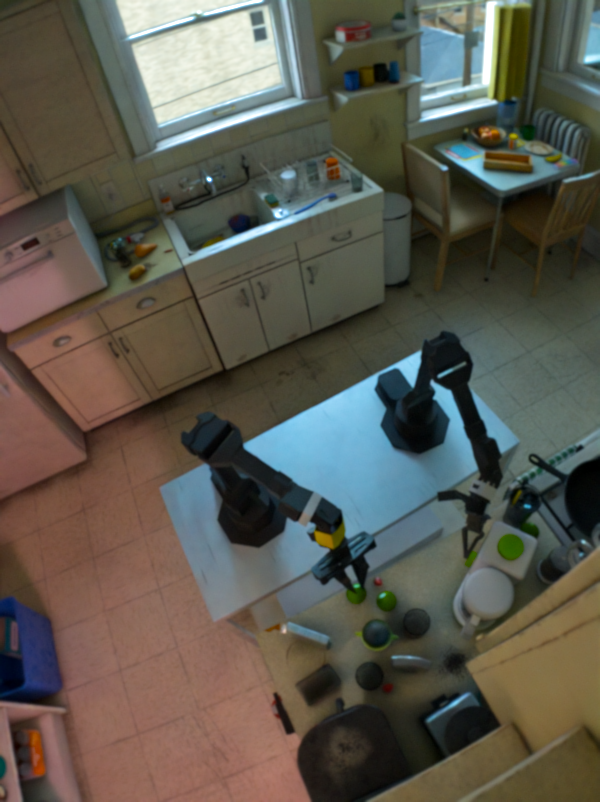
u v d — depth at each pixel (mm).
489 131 2911
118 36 1836
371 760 743
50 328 2120
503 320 2919
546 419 2455
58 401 2477
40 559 2381
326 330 3079
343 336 3026
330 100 2499
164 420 2832
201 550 1330
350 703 1064
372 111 2647
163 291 2286
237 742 1754
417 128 2830
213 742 1762
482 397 2603
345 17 2163
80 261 2001
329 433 1505
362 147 2809
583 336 2750
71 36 1510
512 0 2287
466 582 1024
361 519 1320
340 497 1370
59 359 2292
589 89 2482
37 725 1745
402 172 3066
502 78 2649
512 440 1391
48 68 1564
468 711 796
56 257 1935
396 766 730
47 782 1595
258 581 1254
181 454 2669
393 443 1440
